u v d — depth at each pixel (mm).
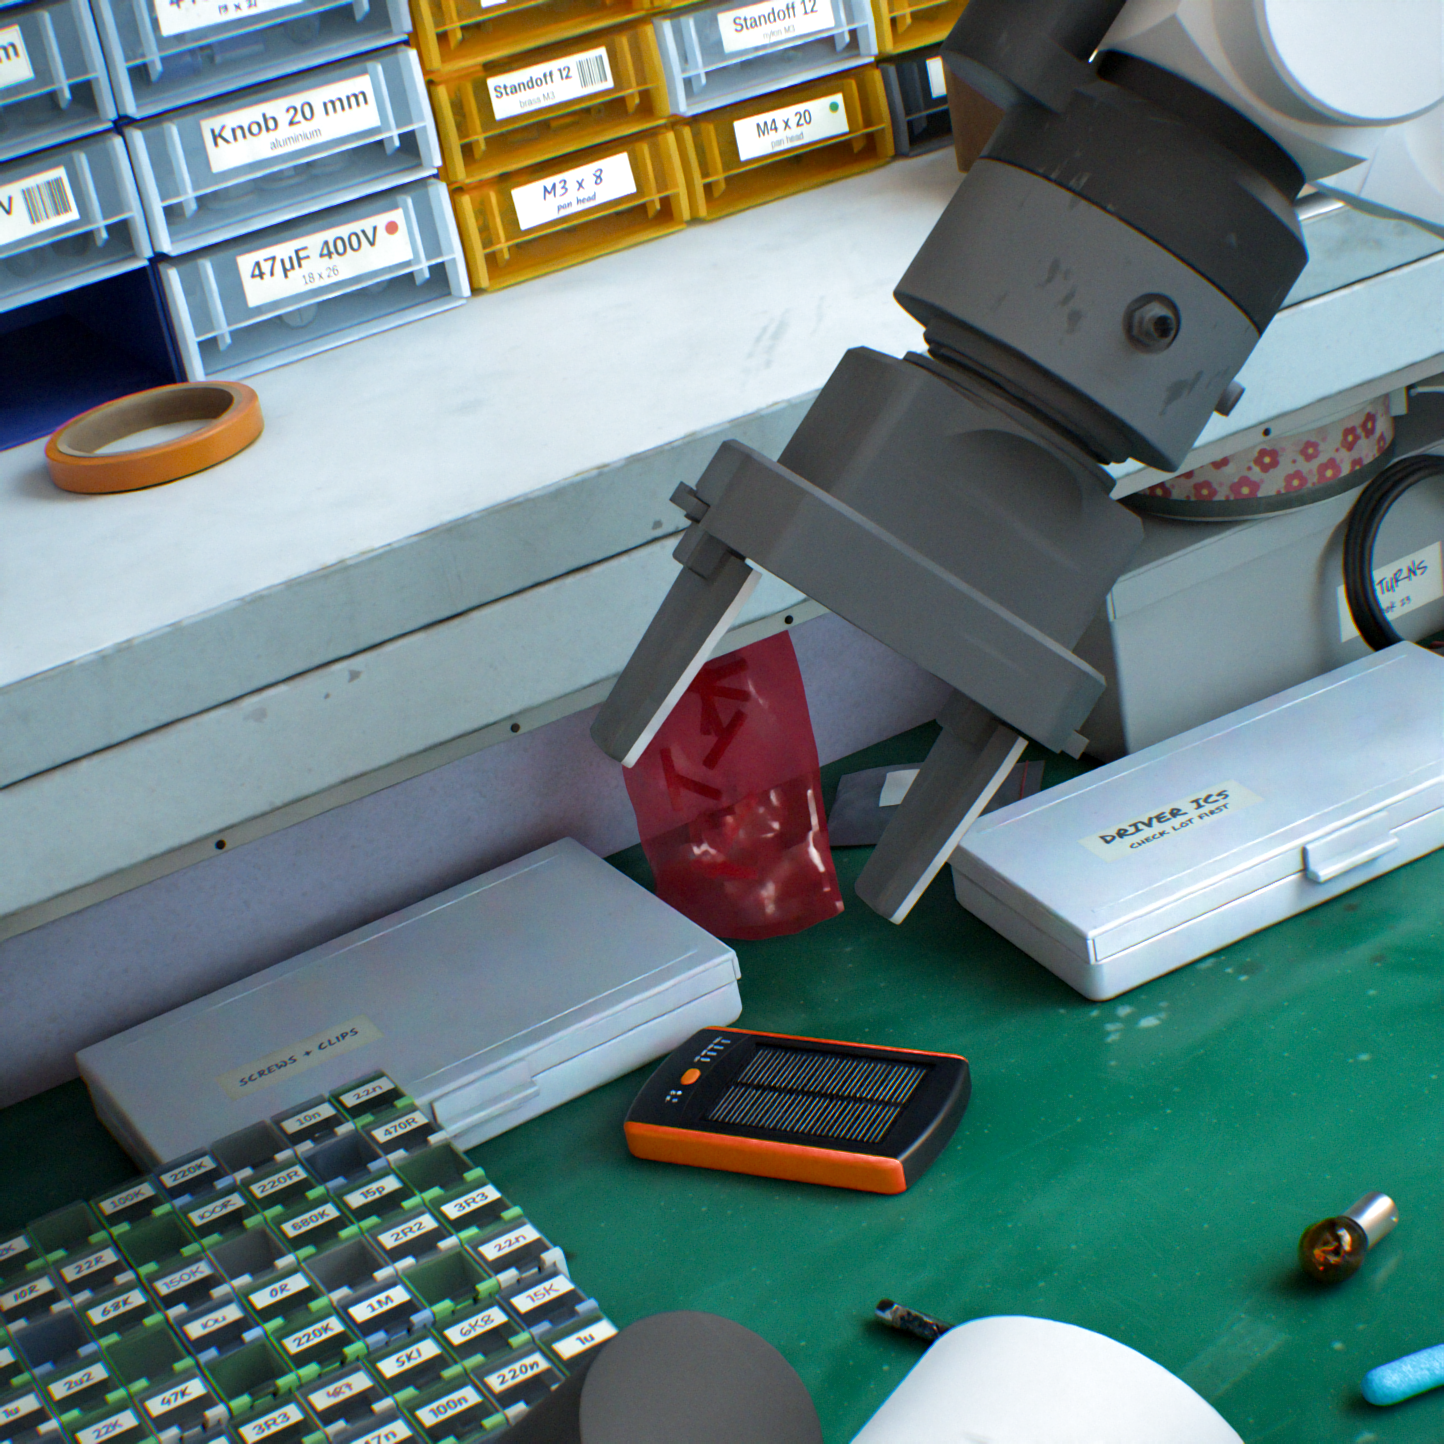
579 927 1168
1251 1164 985
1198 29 656
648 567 844
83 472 887
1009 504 682
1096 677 706
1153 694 1261
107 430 938
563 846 1238
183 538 835
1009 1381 374
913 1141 1011
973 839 1170
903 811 730
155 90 965
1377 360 962
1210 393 681
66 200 924
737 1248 998
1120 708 1256
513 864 1231
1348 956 1097
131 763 781
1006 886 1137
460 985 1141
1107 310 658
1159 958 1104
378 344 986
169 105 932
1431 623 1342
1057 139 666
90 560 833
